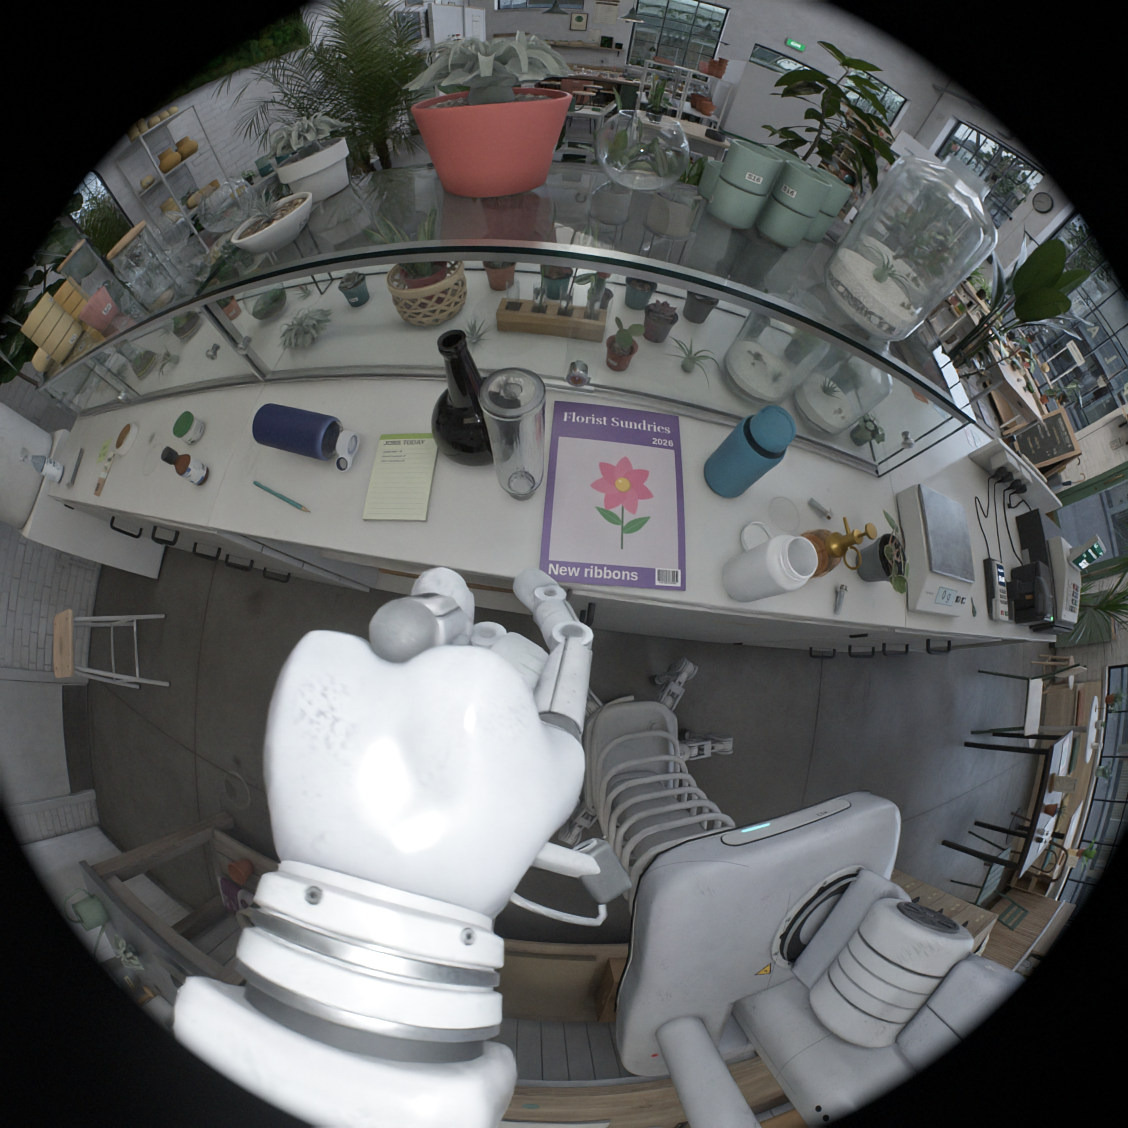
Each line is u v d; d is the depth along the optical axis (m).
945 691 1.437
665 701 1.100
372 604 1.340
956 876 1.106
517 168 0.300
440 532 0.509
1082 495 1.334
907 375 0.340
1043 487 0.587
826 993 0.108
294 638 1.276
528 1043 0.624
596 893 0.109
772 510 0.560
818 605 0.529
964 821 1.227
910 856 1.181
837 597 0.535
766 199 0.345
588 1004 0.801
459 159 0.271
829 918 0.191
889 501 0.596
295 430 0.448
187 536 0.631
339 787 0.055
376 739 0.064
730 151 0.258
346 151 0.293
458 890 0.053
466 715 0.070
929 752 1.345
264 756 0.058
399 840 0.053
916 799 1.275
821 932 0.185
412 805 0.059
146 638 1.156
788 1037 0.108
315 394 0.549
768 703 1.367
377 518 0.498
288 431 0.447
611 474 0.539
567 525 0.516
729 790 1.273
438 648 0.082
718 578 0.525
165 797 0.961
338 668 0.072
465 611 0.128
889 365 0.340
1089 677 1.066
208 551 0.928
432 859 0.053
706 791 1.269
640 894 0.248
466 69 0.156
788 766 1.307
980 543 0.615
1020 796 1.258
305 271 0.313
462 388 0.401
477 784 0.065
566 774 0.085
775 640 0.971
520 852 0.064
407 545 0.501
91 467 0.466
